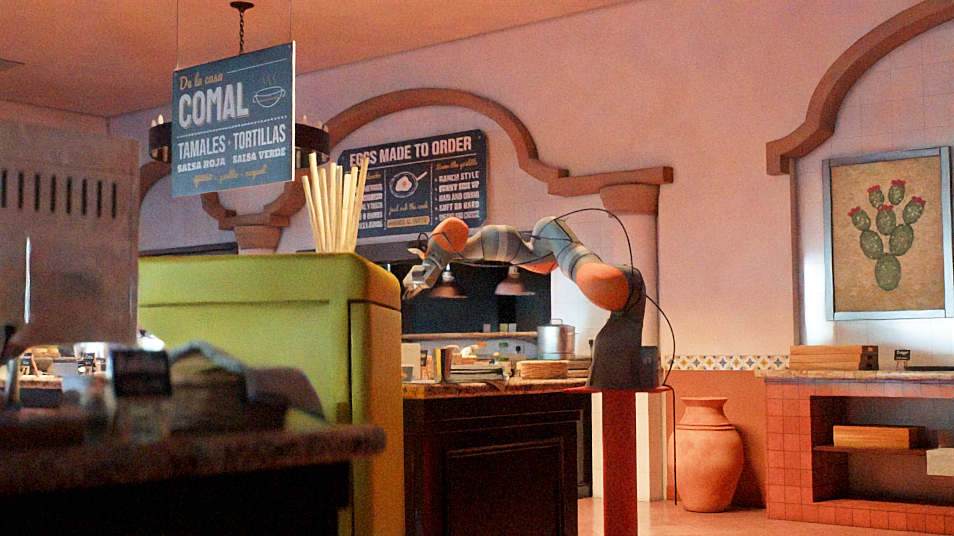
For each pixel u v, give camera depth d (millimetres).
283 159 6027
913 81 7432
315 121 10735
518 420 4602
